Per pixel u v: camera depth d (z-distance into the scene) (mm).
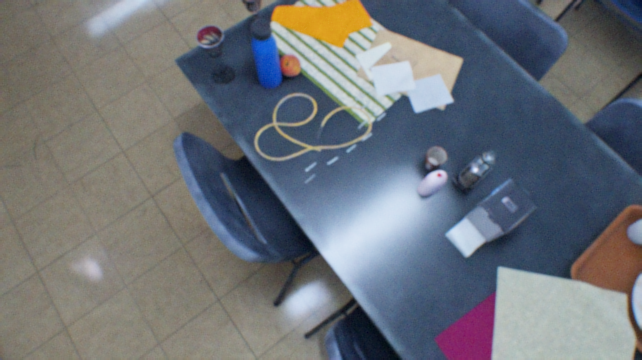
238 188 1406
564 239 1104
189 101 2110
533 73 1374
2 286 1769
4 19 2309
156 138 2033
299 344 1690
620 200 1145
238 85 1280
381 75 1280
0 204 1906
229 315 1731
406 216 1128
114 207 1903
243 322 1721
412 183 1163
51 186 1940
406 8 1394
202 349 1682
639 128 1195
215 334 1703
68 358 1666
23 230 1861
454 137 1216
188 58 1317
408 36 1350
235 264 1809
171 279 1784
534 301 1043
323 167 1180
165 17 2310
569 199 1146
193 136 1205
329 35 1335
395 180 1166
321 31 1337
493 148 1203
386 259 1085
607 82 2160
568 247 1096
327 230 1113
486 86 1281
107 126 2057
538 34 1314
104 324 1715
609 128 1254
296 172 1174
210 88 1276
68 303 1745
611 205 1140
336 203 1141
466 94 1270
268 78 1220
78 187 1938
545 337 1011
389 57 1305
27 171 1967
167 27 2284
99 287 1771
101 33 2270
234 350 1681
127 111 2088
